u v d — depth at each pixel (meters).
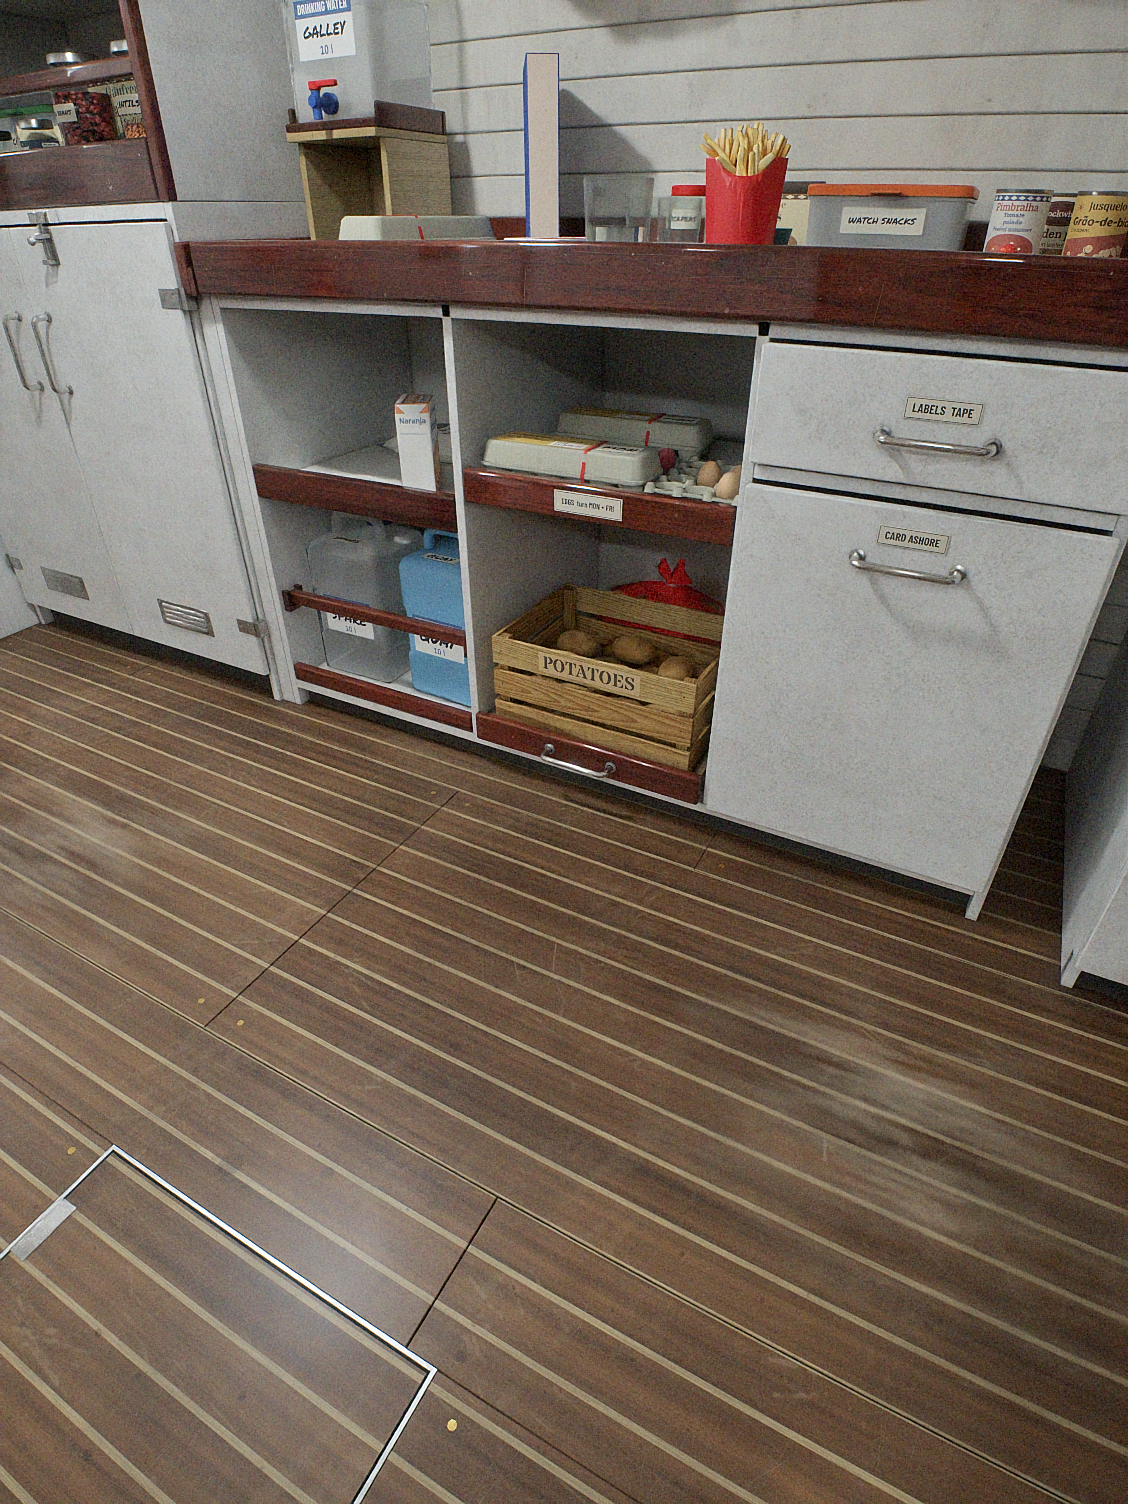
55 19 1.841
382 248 1.179
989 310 0.873
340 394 1.727
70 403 1.692
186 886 1.373
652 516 1.220
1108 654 1.507
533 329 1.418
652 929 1.295
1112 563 0.947
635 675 1.395
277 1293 0.848
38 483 1.896
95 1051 1.098
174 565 1.799
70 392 1.669
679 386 1.629
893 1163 0.969
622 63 1.397
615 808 1.558
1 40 1.768
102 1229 0.900
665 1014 1.156
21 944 1.259
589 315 1.114
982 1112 1.024
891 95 1.246
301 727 1.801
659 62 1.370
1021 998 1.176
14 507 1.999
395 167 1.446
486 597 1.523
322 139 1.435
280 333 1.545
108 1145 0.984
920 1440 0.739
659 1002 1.174
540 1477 0.719
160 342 1.481
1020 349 0.900
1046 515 0.971
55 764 1.678
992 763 1.141
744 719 1.303
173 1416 0.754
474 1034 1.127
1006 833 1.184
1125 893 1.059
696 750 1.464
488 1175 0.959
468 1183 0.951
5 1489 0.701
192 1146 0.985
